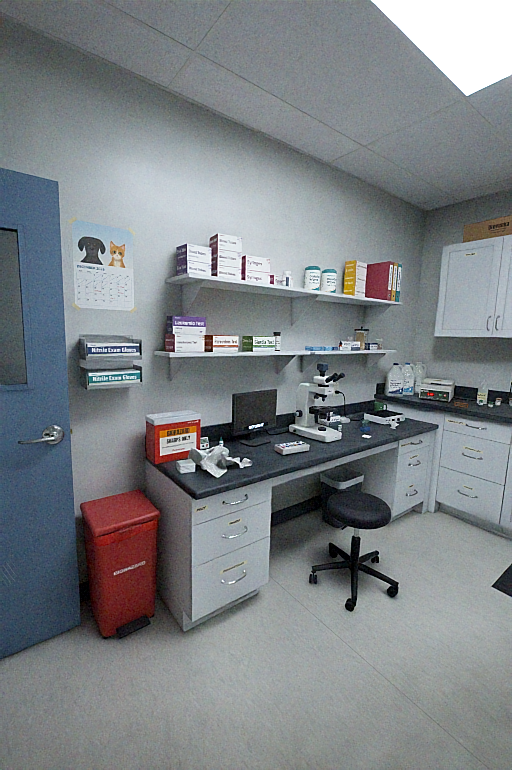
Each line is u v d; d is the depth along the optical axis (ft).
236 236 6.993
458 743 4.049
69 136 5.081
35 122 4.819
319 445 7.093
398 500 8.536
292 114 6.369
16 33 4.567
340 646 5.315
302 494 9.217
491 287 8.805
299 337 8.404
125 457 6.218
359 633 5.559
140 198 5.794
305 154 7.759
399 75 5.328
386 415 9.038
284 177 7.516
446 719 4.309
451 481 9.035
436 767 3.814
